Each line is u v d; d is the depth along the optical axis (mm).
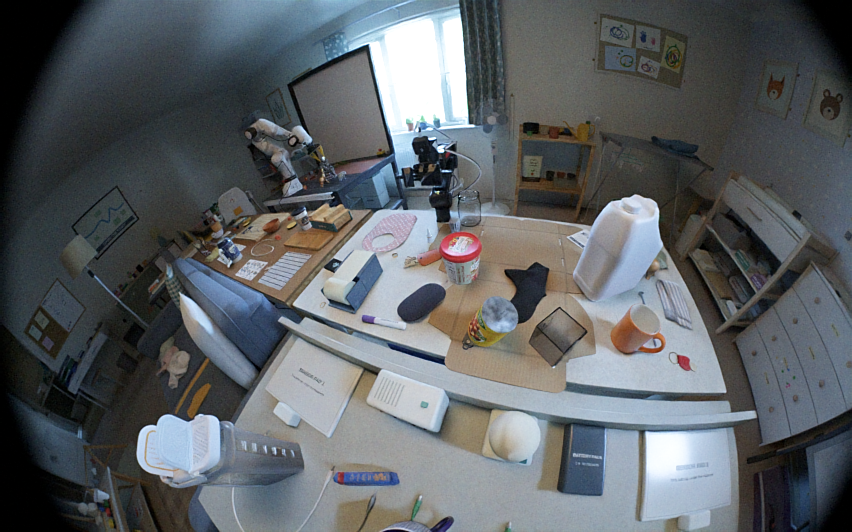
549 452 282
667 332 378
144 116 828
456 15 1253
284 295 653
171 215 1743
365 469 294
